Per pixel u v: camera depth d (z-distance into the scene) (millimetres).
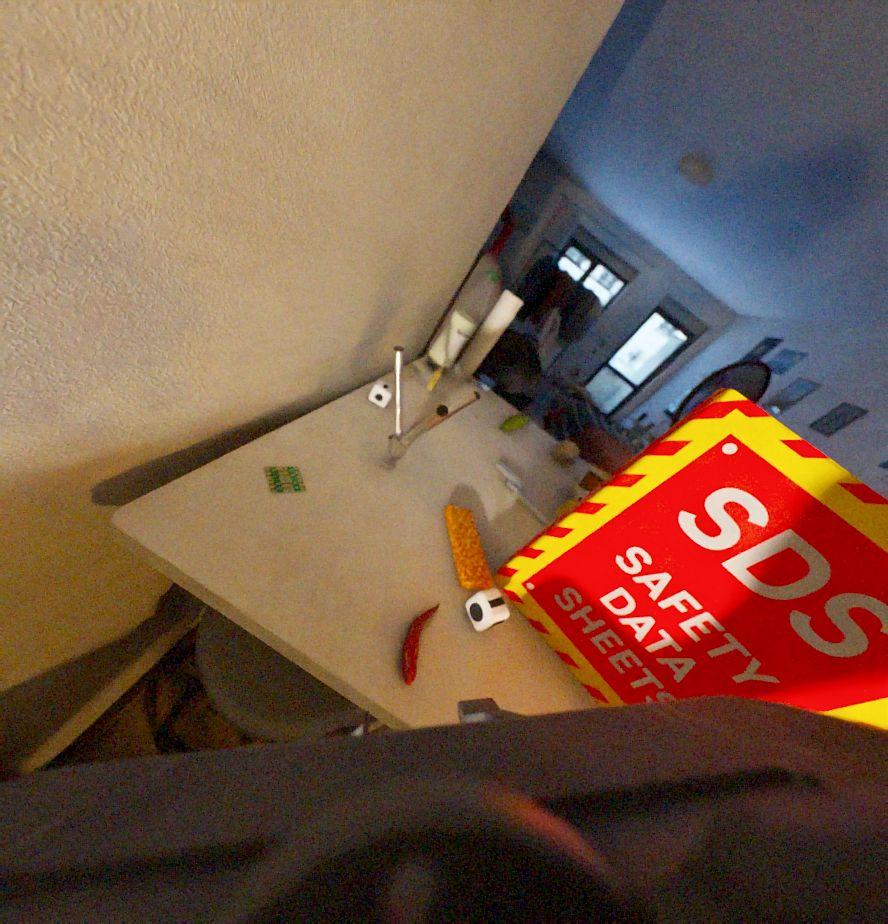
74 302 168
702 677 294
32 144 125
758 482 247
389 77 249
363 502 375
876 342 2950
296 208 251
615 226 5081
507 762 66
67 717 470
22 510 215
